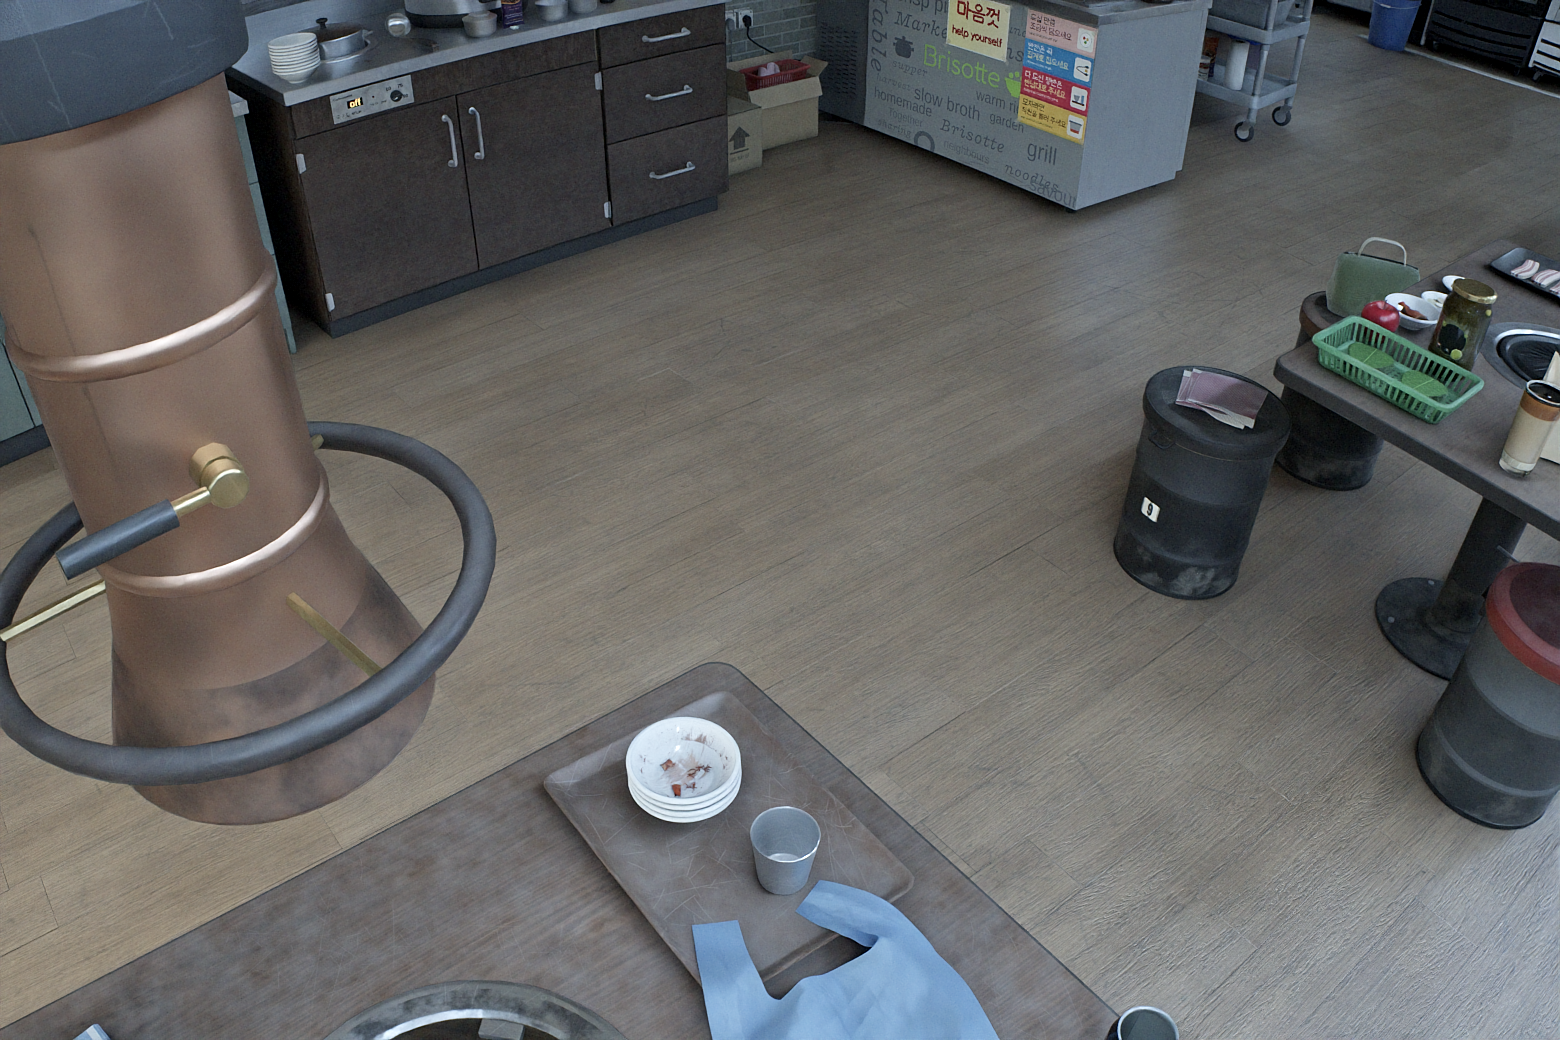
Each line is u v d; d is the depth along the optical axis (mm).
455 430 3277
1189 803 2195
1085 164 4056
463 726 2449
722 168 4147
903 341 3534
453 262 3750
